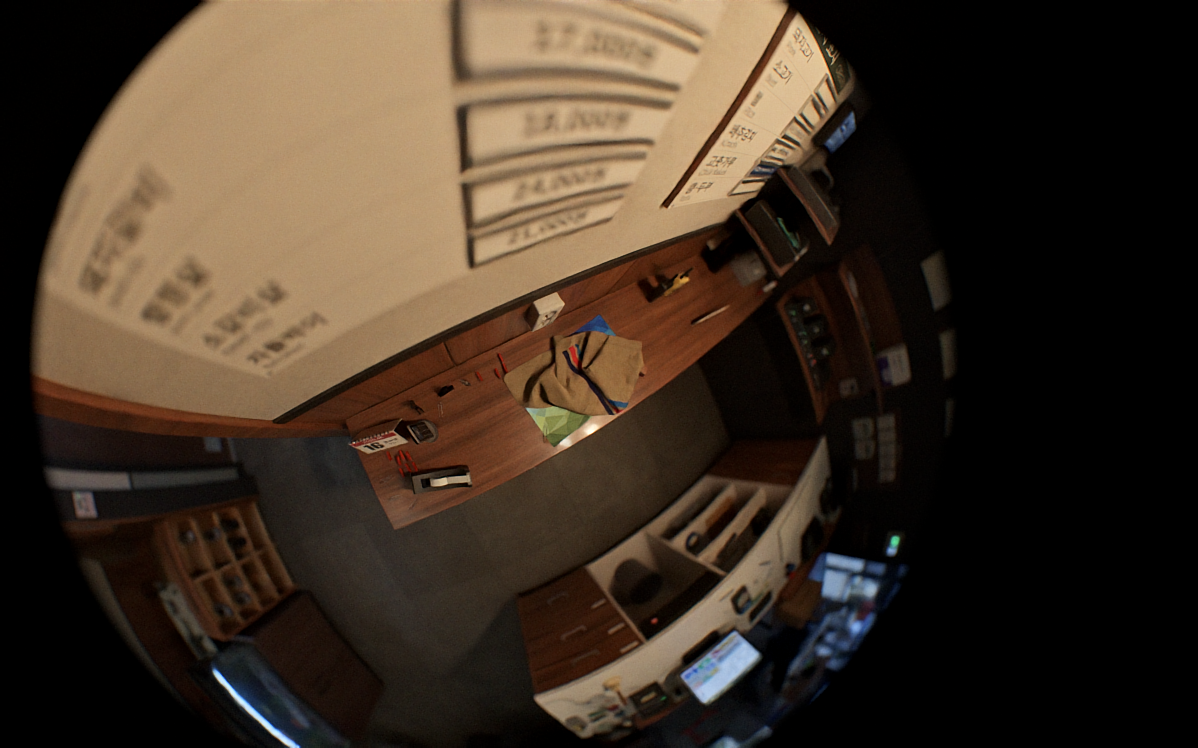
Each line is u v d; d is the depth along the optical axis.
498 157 0.174
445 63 0.090
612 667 0.518
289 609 0.946
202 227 0.091
